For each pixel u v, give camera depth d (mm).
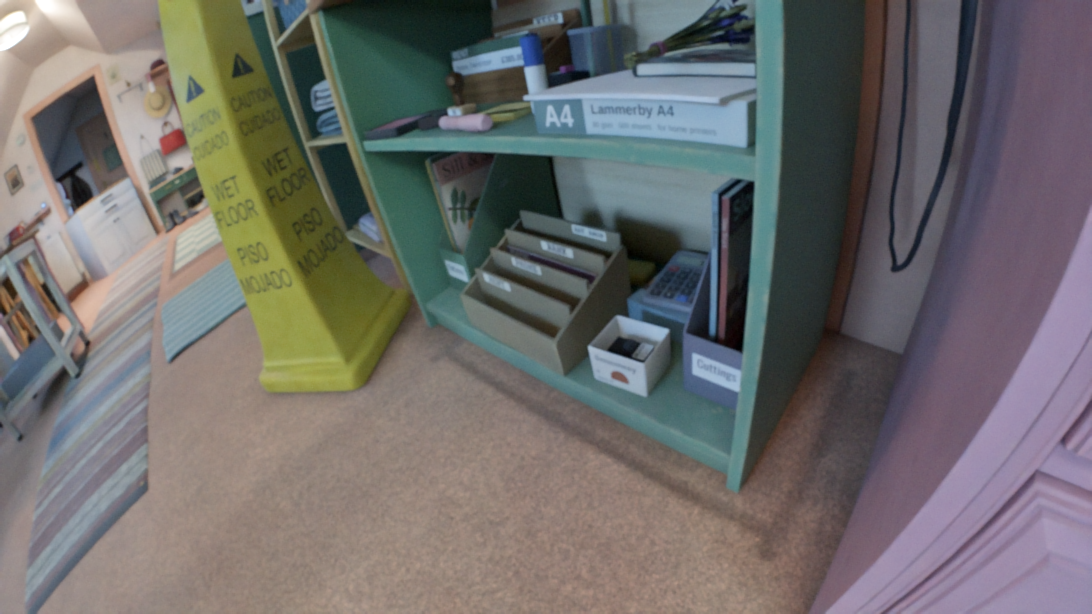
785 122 251
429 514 544
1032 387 114
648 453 594
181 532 498
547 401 692
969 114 383
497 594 452
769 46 220
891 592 231
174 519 518
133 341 1127
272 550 491
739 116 285
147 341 1095
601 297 648
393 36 594
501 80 636
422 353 827
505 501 554
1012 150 174
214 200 563
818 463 542
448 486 579
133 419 745
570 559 483
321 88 802
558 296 685
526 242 733
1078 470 111
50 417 801
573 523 521
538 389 716
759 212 296
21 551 338
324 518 540
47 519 444
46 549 377
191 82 431
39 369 825
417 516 542
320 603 433
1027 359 112
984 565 158
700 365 547
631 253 898
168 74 2556
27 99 1156
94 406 814
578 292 643
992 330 162
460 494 567
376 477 598
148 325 1211
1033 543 128
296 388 761
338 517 541
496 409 690
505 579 467
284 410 734
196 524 515
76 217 1985
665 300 662
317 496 571
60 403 868
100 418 761
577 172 854
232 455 644
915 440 270
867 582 241
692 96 284
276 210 609
